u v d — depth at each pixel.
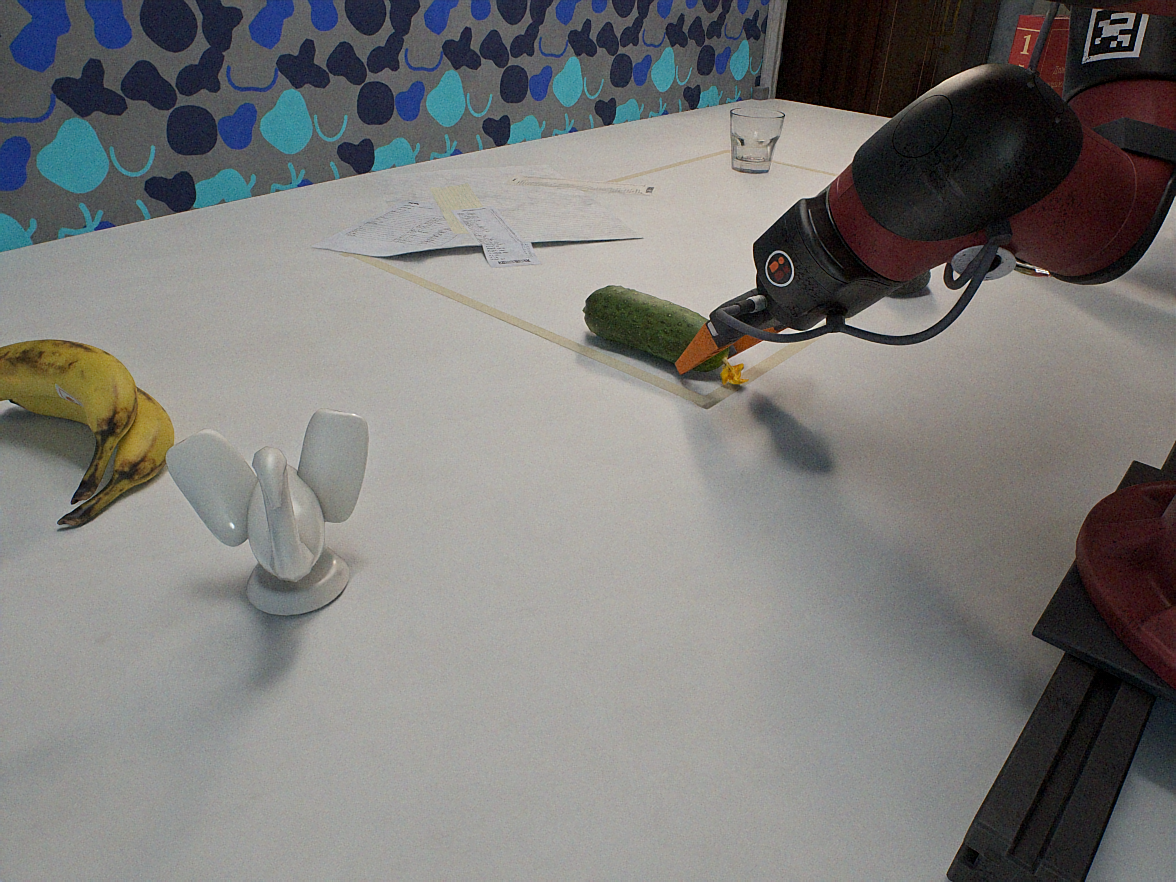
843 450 0.588
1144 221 0.489
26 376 0.533
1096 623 0.376
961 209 0.448
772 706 0.390
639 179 1.222
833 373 0.692
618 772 0.357
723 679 0.404
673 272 0.888
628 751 0.366
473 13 1.246
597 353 0.711
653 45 1.573
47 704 0.376
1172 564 0.377
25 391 0.549
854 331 0.534
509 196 1.118
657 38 1.574
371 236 0.963
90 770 0.347
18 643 0.407
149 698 0.382
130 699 0.381
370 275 0.857
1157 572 0.388
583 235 0.985
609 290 0.712
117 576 0.453
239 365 0.675
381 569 0.466
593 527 0.504
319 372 0.668
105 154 0.942
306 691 0.389
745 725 0.380
